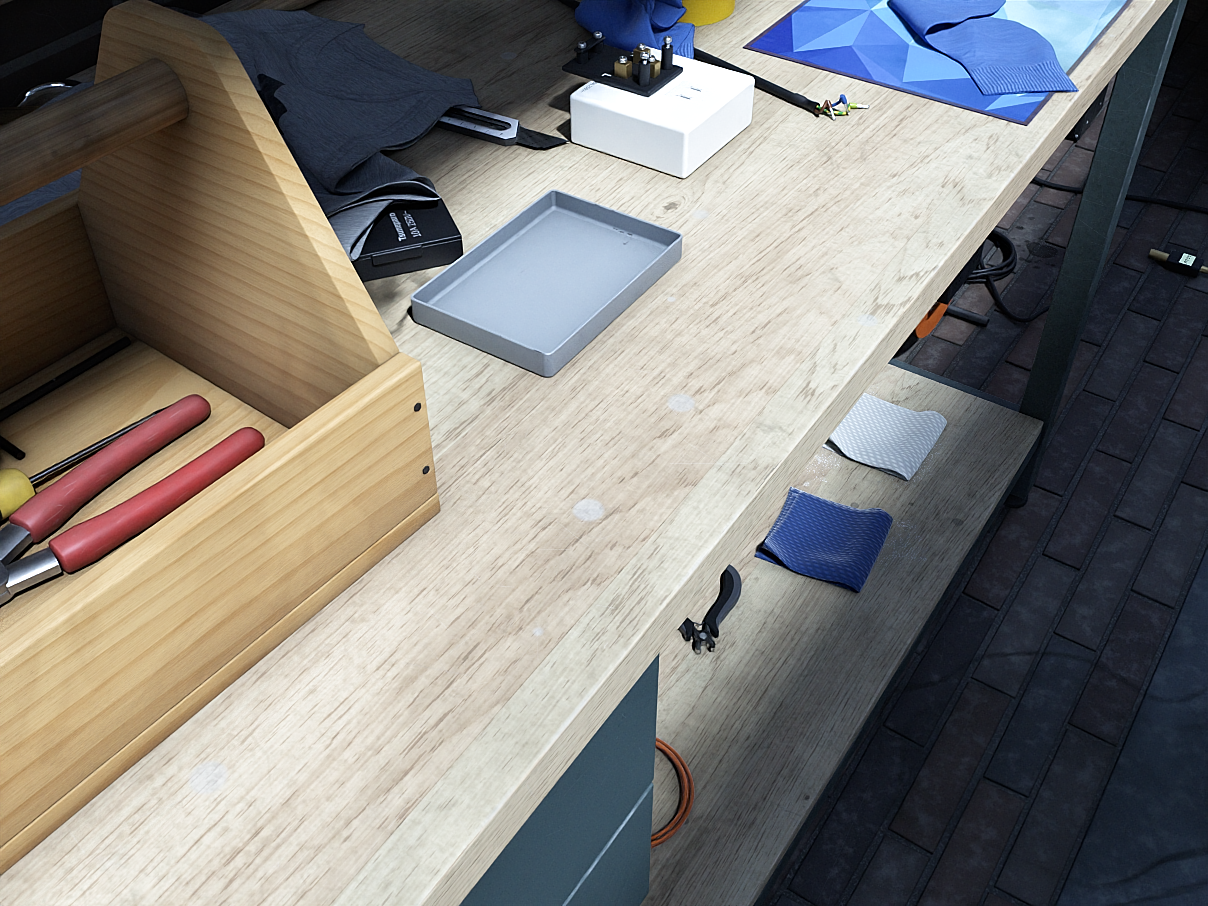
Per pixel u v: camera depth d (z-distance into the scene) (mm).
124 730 445
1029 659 1494
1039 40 891
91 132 449
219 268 533
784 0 959
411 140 796
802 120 818
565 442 587
